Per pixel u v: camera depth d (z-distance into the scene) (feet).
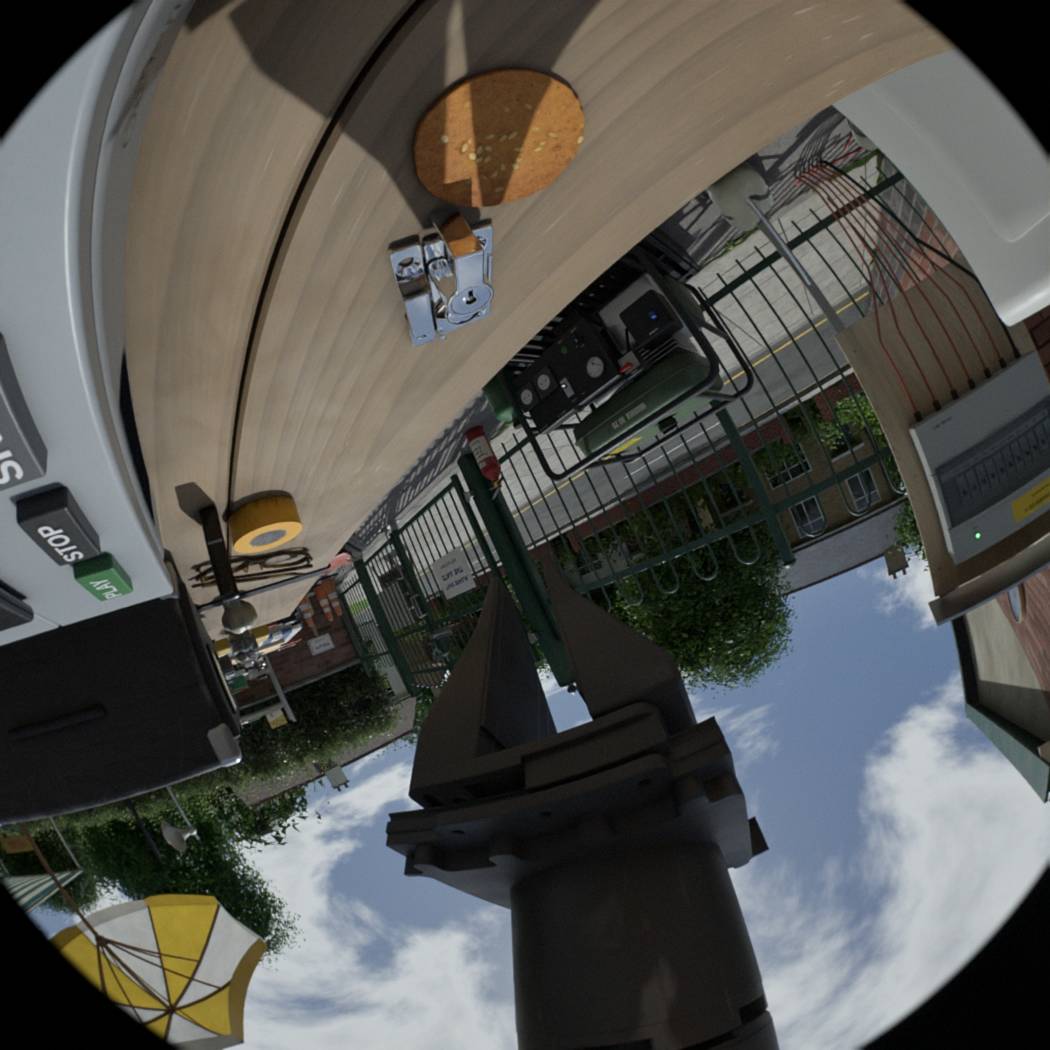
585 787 0.209
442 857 0.232
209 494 0.614
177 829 8.369
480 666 0.363
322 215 0.273
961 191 0.596
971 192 0.528
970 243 0.764
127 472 0.221
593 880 0.198
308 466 0.737
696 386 3.240
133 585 0.342
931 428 2.479
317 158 0.219
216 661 0.883
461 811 0.226
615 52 0.182
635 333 3.633
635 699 0.255
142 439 0.381
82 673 0.449
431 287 0.434
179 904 3.249
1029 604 3.214
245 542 0.760
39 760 0.261
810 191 3.418
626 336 3.867
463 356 0.639
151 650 0.595
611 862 0.208
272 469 0.670
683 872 0.191
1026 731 2.625
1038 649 2.618
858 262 6.075
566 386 4.206
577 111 0.244
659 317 3.424
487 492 8.953
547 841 0.225
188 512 0.621
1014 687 3.829
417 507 11.340
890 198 3.241
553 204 0.380
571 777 0.226
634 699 0.255
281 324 0.377
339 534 1.275
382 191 0.280
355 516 1.179
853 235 4.798
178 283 0.240
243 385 0.442
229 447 0.533
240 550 0.785
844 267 6.206
